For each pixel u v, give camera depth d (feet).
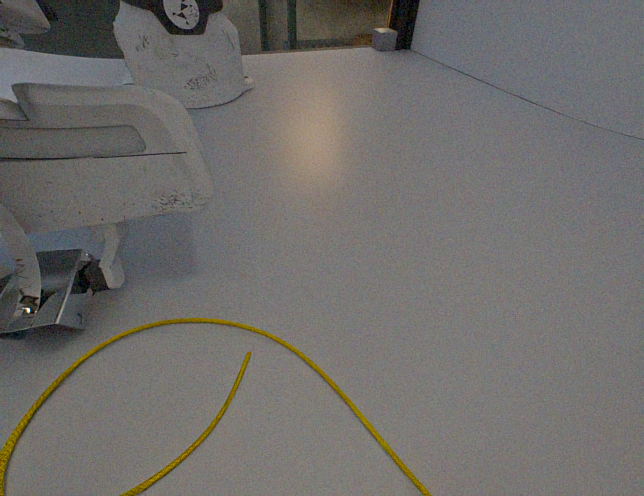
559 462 0.629
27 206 0.671
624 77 1.617
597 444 0.659
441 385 0.707
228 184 1.193
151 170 0.695
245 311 0.811
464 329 0.809
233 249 0.960
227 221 1.047
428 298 0.871
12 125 0.634
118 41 1.625
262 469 0.584
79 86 0.610
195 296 0.835
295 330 0.780
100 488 0.570
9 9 0.623
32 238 0.950
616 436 0.673
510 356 0.765
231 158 1.323
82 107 0.617
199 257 0.931
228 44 1.650
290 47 6.685
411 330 0.798
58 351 0.721
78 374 0.688
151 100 0.638
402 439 0.629
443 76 2.215
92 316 0.781
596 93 1.695
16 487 0.583
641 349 0.809
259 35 8.329
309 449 0.608
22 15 0.640
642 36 1.571
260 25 8.077
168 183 0.709
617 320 0.860
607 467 0.638
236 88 1.749
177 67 1.543
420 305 0.853
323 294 0.860
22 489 0.581
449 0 2.263
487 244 1.037
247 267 0.913
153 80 1.583
